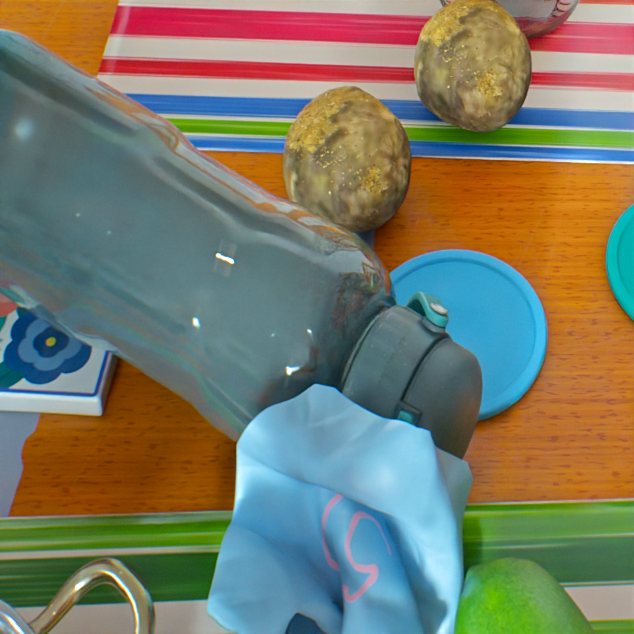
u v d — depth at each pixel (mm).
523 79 731
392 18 804
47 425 620
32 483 601
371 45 788
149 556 581
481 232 705
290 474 532
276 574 531
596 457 624
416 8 810
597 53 794
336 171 669
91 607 565
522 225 709
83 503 596
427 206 714
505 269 683
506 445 625
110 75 762
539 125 754
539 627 516
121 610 565
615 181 732
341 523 545
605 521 603
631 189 729
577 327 670
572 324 671
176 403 630
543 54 791
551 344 662
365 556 536
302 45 785
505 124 739
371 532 542
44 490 599
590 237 706
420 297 596
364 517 545
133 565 578
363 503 528
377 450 524
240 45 782
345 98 684
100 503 596
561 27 806
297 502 569
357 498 527
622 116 762
